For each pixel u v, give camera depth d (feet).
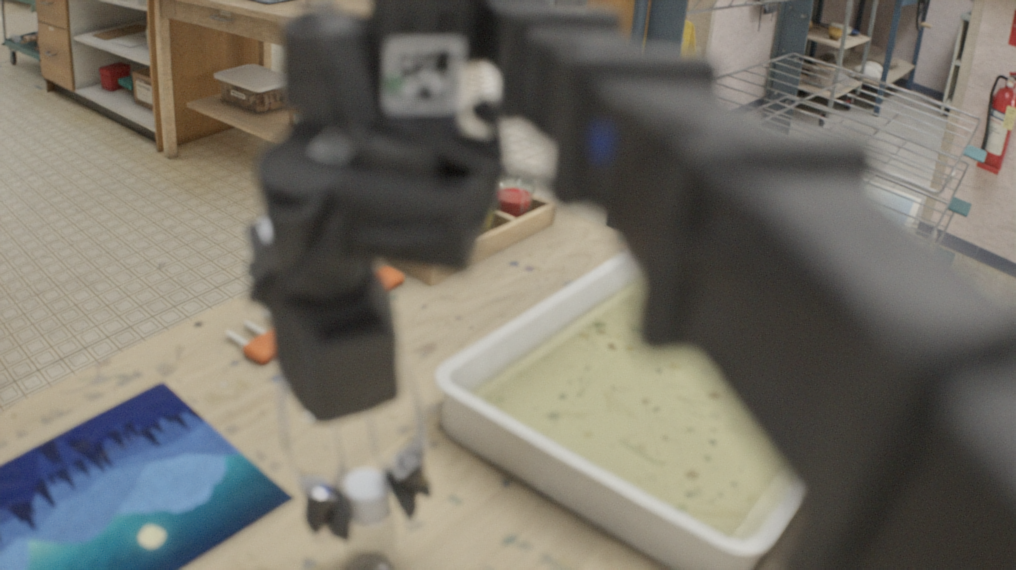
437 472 2.177
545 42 0.845
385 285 1.257
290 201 1.017
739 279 0.486
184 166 10.099
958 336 0.309
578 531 2.021
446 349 2.681
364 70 1.009
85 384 2.342
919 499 0.320
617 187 0.680
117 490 1.970
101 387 2.339
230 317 2.742
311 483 1.595
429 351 2.664
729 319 0.502
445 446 2.271
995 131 8.429
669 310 0.569
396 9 0.975
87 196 9.187
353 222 1.000
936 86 17.614
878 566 0.347
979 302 0.331
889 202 0.504
